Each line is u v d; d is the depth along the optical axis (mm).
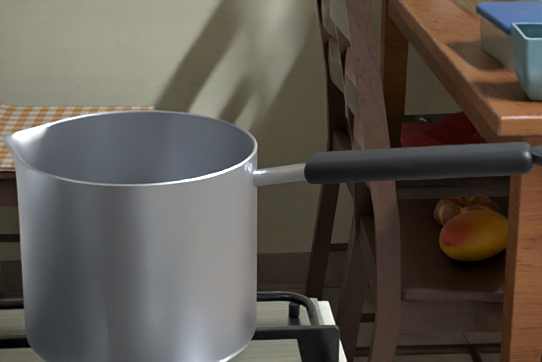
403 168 760
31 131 822
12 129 2655
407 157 762
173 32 2887
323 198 2801
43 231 760
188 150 864
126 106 2813
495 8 1990
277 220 3051
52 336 779
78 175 858
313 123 2984
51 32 2863
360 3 1838
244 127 2972
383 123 1896
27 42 2865
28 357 890
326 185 2793
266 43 2914
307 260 3080
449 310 1997
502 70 1931
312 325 848
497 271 2038
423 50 2442
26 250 782
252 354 898
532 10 1980
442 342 2824
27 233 776
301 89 2956
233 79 2934
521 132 1728
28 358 889
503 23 1902
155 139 866
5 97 2899
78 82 2904
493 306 1998
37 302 782
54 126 835
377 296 1984
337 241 3082
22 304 936
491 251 2043
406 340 2831
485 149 759
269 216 3046
